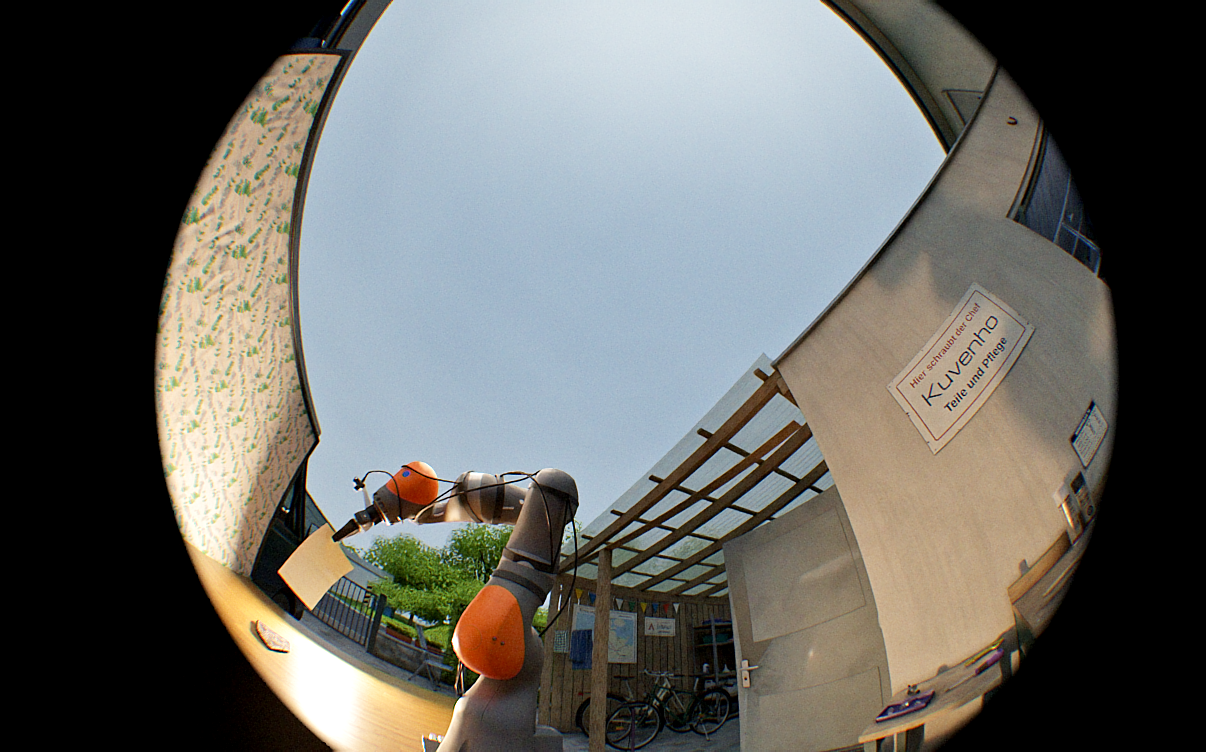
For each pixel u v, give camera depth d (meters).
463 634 0.360
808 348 1.804
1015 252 0.513
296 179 0.322
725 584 4.117
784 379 1.886
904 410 1.038
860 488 1.086
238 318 0.303
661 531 3.156
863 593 0.958
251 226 0.228
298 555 0.267
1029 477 0.339
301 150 0.267
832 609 1.030
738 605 1.480
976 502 0.541
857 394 1.333
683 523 3.067
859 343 1.440
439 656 2.749
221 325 0.223
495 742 0.196
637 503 2.728
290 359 0.677
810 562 1.323
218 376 0.239
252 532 0.377
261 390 0.506
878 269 1.456
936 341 0.970
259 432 0.511
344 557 0.393
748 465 1.920
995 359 0.633
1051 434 0.280
